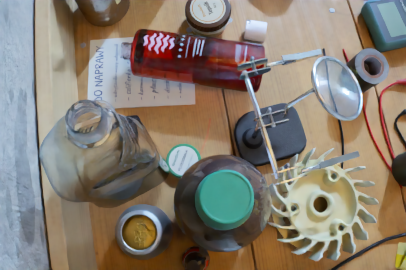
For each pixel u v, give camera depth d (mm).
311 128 505
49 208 387
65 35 498
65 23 505
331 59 365
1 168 319
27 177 370
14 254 311
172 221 480
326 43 534
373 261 462
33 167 389
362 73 465
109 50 535
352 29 539
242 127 494
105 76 526
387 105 511
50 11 446
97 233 477
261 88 519
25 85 400
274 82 521
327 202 455
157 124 510
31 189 374
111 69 528
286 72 524
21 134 373
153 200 486
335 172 449
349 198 452
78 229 426
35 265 346
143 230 431
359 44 533
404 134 501
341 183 456
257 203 302
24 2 423
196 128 508
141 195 488
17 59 387
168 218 466
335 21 543
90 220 478
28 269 330
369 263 462
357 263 462
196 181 307
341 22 542
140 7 552
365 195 439
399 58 528
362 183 448
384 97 514
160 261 468
